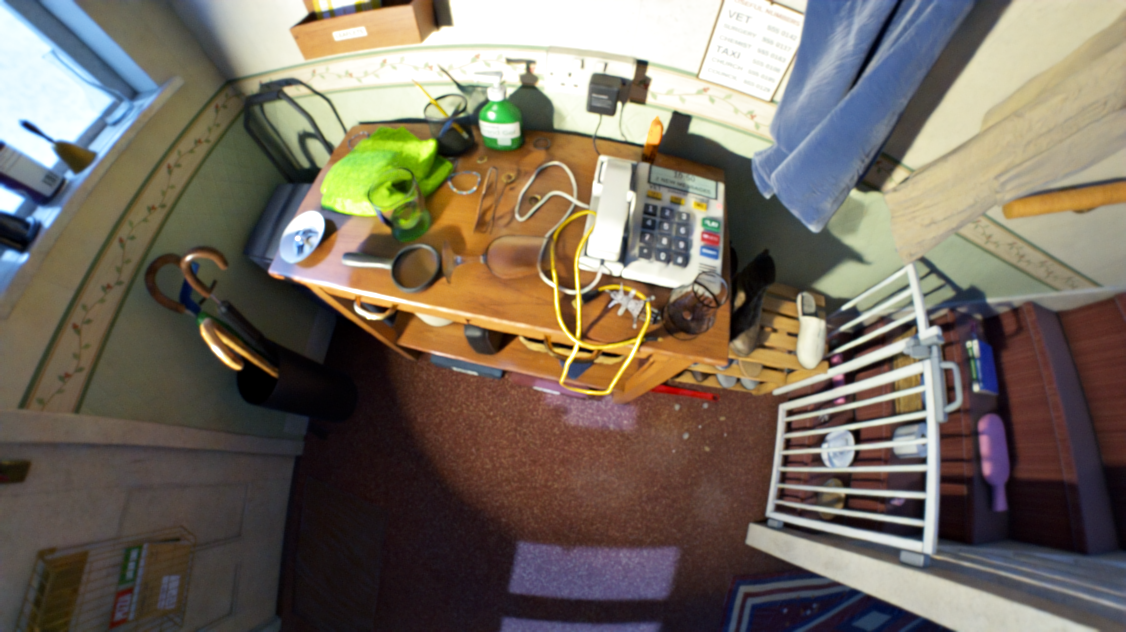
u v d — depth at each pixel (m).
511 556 1.041
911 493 0.483
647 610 0.969
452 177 0.604
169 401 0.528
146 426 0.452
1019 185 0.254
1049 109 0.178
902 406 0.805
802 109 0.356
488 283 0.533
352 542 1.004
